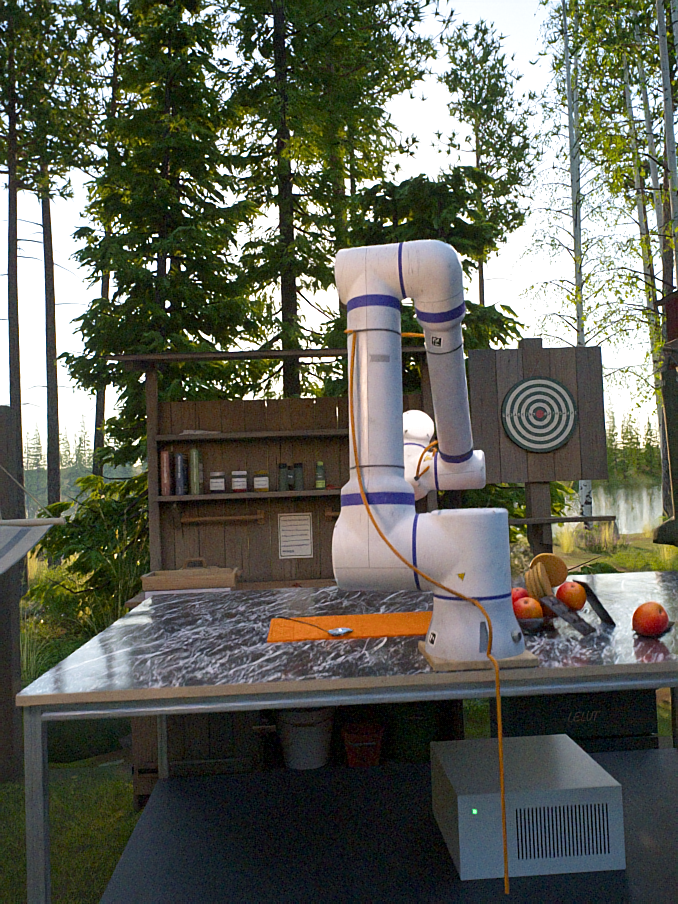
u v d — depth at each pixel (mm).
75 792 3091
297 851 2046
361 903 1780
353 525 1542
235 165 7545
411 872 1913
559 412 3333
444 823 2066
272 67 8311
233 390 7789
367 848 2048
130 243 6197
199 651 1692
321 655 1607
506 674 1428
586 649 1571
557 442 3327
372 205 5674
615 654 1517
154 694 1389
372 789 2443
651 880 1833
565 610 1763
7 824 2812
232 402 3395
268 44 8672
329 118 7953
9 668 3228
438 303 1628
